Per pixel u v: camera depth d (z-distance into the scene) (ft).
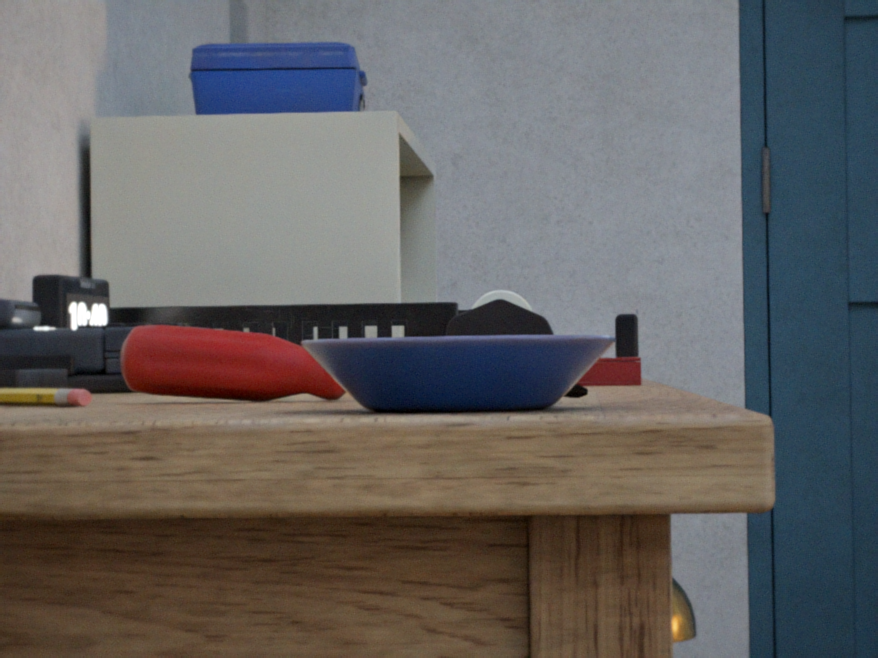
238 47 6.841
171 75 8.174
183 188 6.597
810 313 10.454
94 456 2.080
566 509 2.048
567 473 2.047
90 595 2.211
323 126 6.569
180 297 6.591
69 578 2.213
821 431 10.440
